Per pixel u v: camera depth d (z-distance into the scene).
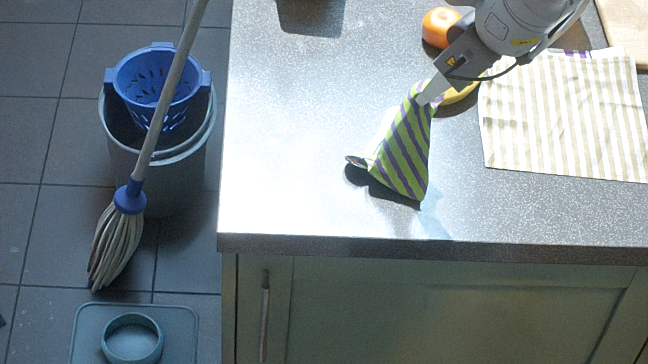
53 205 2.454
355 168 1.349
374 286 1.397
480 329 1.477
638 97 1.477
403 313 1.445
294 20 1.535
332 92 1.439
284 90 1.435
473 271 1.362
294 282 1.389
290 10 1.549
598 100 1.465
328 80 1.454
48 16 2.903
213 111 2.376
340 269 1.356
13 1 2.940
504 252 1.299
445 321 1.460
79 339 2.213
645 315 1.445
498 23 1.064
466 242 1.284
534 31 1.054
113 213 2.194
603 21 1.573
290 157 1.354
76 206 2.457
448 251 1.296
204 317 2.279
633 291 1.401
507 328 1.476
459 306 1.434
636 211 1.334
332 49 1.498
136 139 2.601
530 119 1.428
